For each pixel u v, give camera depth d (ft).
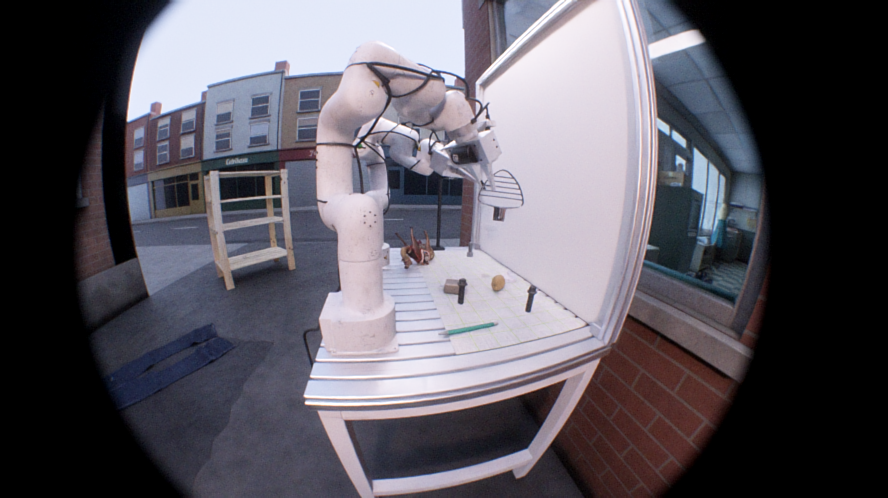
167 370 2.479
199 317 4.464
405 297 1.976
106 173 2.760
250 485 1.365
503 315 1.671
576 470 1.592
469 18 4.214
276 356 3.819
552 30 1.418
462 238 6.032
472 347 1.310
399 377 1.088
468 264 2.880
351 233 1.111
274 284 7.142
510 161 2.600
